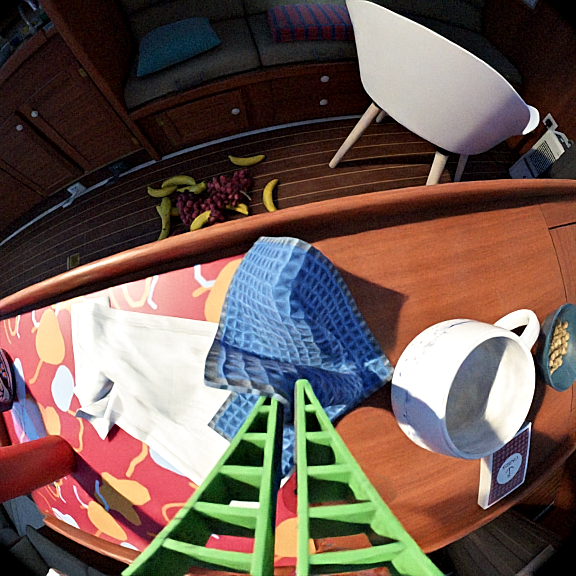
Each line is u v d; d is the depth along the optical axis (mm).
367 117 750
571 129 561
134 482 204
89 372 224
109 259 223
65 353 236
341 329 221
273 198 1062
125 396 213
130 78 769
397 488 193
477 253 232
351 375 186
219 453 208
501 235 234
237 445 70
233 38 769
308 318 168
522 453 166
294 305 164
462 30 782
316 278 181
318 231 246
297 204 1050
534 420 188
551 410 186
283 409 101
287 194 1062
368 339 222
